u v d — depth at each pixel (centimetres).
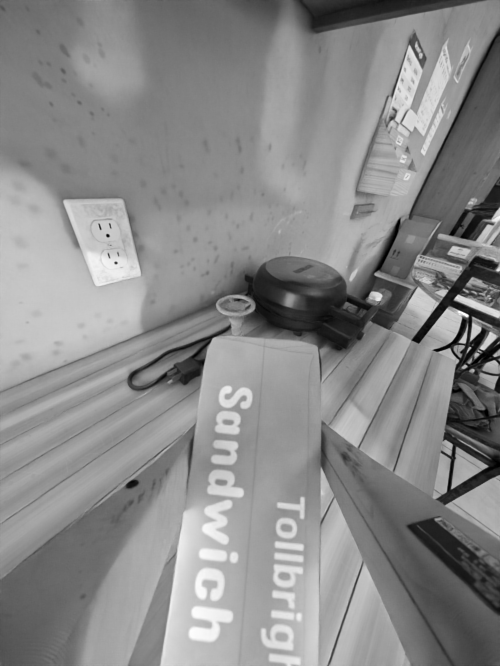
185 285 45.2
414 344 49.6
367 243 127.6
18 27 18.7
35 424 27.2
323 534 22.0
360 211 91.0
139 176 30.4
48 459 24.5
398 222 160.7
